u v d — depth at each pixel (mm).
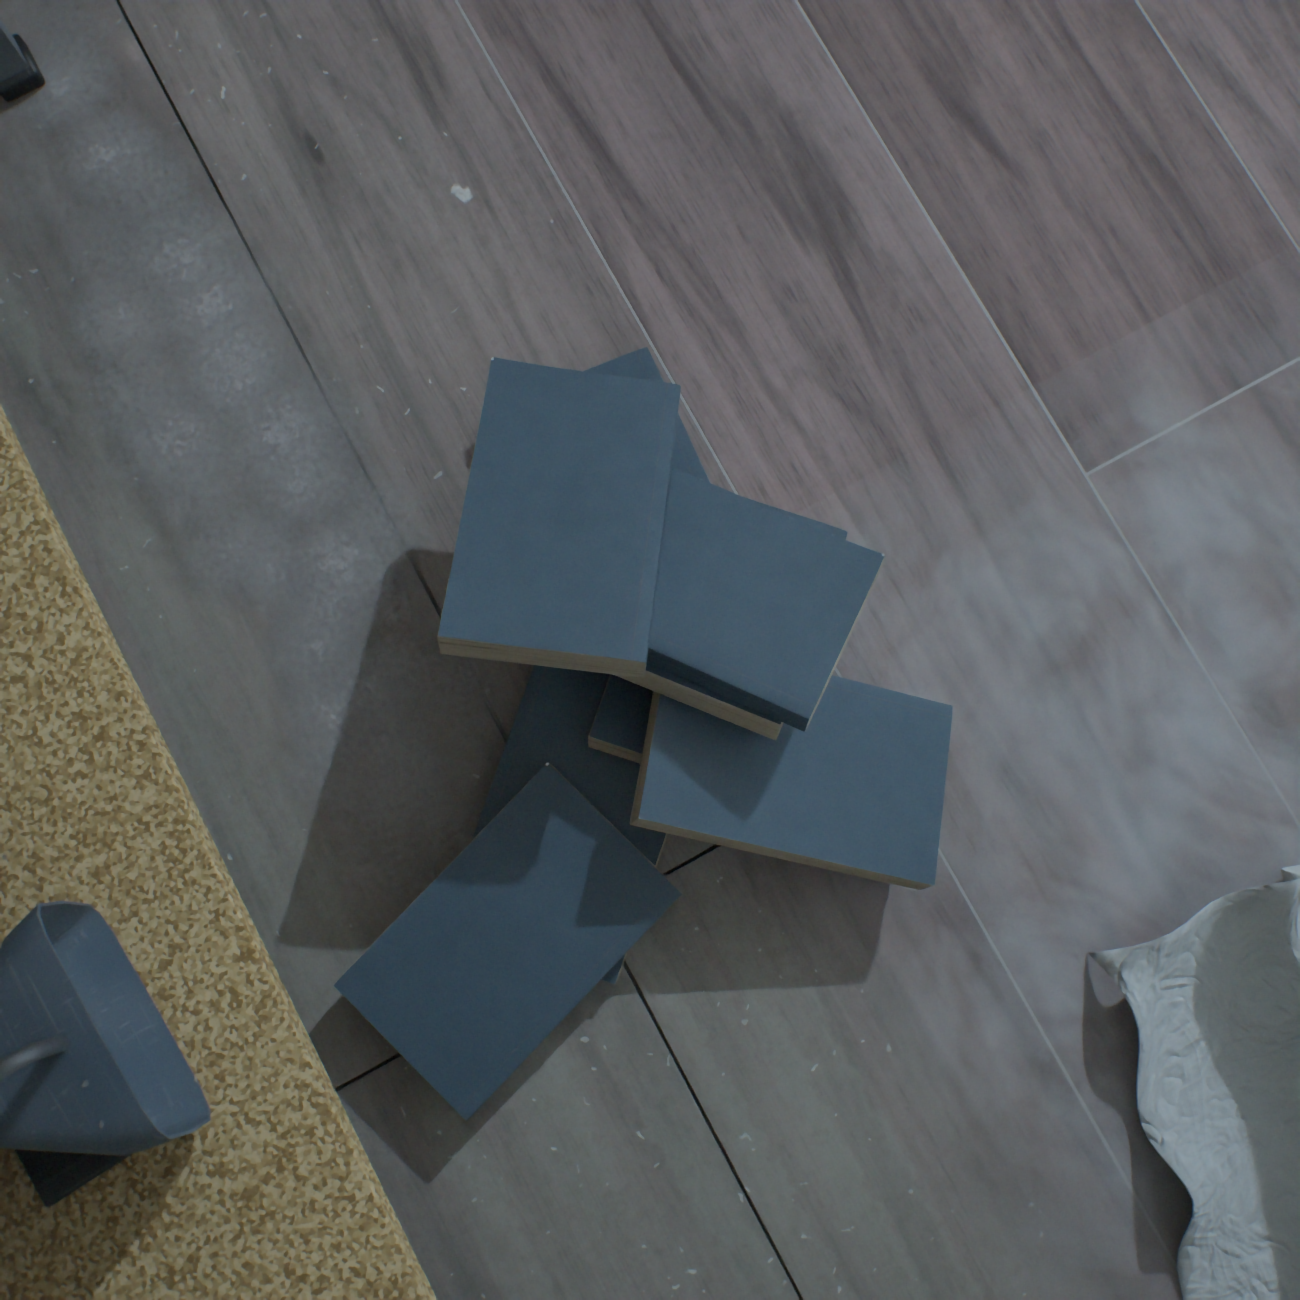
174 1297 744
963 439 945
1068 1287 861
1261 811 905
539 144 980
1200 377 951
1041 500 938
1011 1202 869
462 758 913
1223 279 962
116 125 982
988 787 909
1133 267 964
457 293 963
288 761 913
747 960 892
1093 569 931
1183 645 922
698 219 971
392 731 915
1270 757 911
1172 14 993
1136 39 990
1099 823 905
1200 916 863
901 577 930
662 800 815
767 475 942
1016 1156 873
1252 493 938
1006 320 958
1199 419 946
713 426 947
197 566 933
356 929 896
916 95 984
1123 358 953
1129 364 953
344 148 980
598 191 974
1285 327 956
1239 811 905
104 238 971
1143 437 945
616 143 980
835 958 892
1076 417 947
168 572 933
